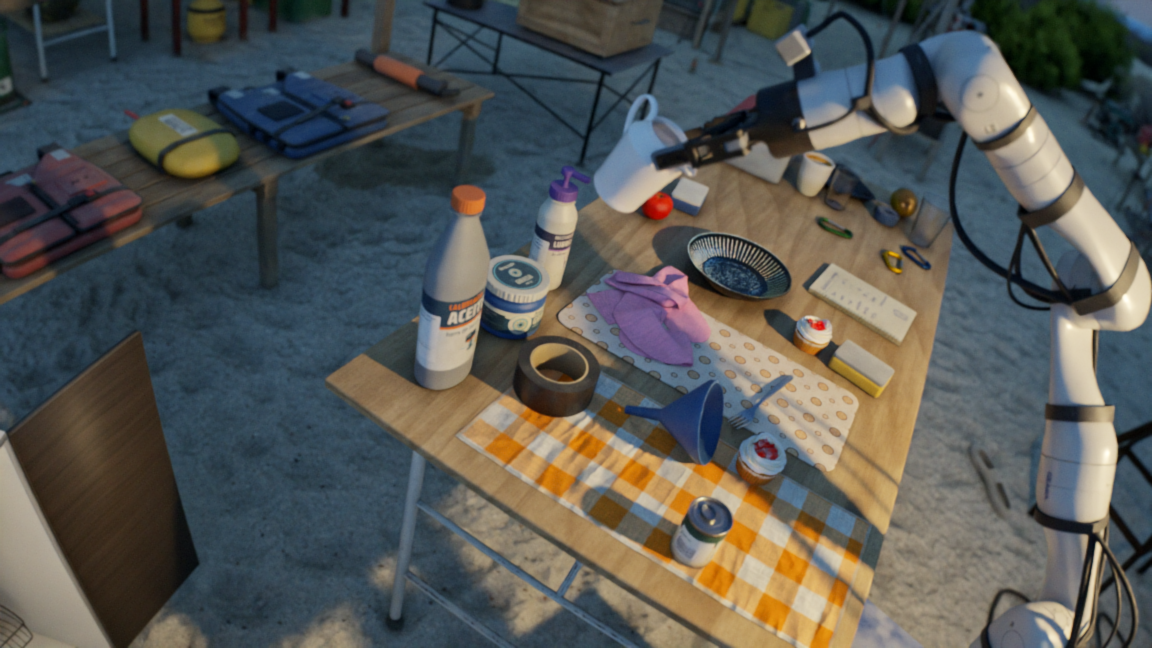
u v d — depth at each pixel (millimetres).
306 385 1922
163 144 1803
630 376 1077
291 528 1565
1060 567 720
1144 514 2244
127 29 3707
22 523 870
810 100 657
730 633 763
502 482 869
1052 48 9219
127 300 2001
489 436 921
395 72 2612
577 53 3131
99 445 959
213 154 1831
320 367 1988
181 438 1675
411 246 2550
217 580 1412
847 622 801
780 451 950
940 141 4247
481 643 1458
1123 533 1768
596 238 1369
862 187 1882
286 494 1634
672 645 1548
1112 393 2893
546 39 3209
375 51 2902
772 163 1891
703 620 771
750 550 862
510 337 1077
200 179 1850
